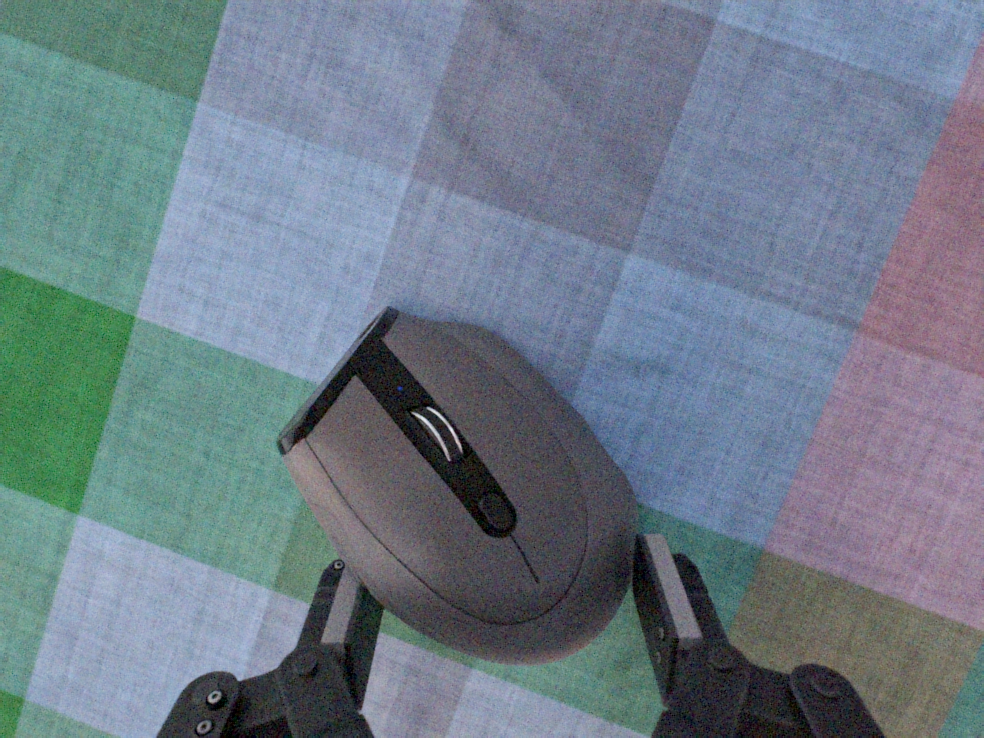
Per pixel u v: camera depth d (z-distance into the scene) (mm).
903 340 190
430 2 192
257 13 197
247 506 211
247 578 214
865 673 199
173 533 214
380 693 213
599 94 191
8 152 207
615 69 190
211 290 206
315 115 198
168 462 212
